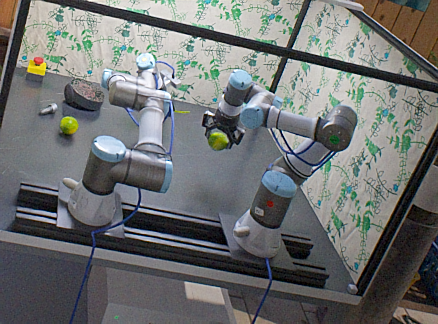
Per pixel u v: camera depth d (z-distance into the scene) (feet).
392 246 7.982
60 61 7.703
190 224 5.398
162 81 6.715
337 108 5.192
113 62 7.738
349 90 6.181
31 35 7.562
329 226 5.976
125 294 6.239
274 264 5.098
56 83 7.501
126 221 5.352
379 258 5.100
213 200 6.012
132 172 4.863
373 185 5.439
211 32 4.314
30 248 4.951
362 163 5.677
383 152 5.406
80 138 6.446
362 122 5.828
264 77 7.902
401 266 7.987
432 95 4.948
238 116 5.753
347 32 6.477
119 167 4.856
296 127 4.992
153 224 5.381
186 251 5.036
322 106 6.638
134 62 7.750
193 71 7.829
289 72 7.630
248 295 8.961
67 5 4.196
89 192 4.940
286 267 5.102
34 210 4.970
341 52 6.504
